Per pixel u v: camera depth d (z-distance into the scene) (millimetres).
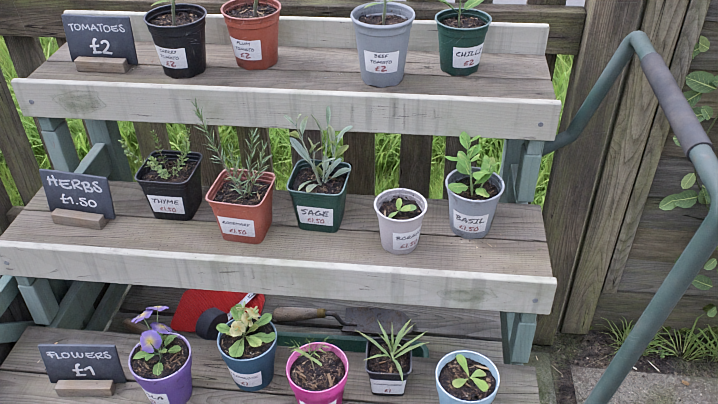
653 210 1510
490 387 925
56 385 1016
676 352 1697
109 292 1419
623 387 1617
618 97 1337
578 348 1716
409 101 993
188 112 1051
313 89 1048
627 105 1325
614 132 1367
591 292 1649
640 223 1533
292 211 1091
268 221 1044
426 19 1256
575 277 1627
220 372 1055
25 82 1052
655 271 1622
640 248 1580
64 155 1155
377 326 1415
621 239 1546
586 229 1535
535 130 999
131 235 1049
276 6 1096
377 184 2223
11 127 1579
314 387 935
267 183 1040
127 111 1063
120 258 997
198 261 982
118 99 1051
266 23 1051
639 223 1533
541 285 932
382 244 1012
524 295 948
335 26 1150
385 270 953
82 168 1238
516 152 1215
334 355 979
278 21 1085
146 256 988
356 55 1144
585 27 1219
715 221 688
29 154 1627
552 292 938
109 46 1100
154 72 1105
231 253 1011
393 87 1049
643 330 796
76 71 1113
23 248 1008
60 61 1149
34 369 1066
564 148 1352
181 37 1033
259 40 1066
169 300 1494
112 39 1092
